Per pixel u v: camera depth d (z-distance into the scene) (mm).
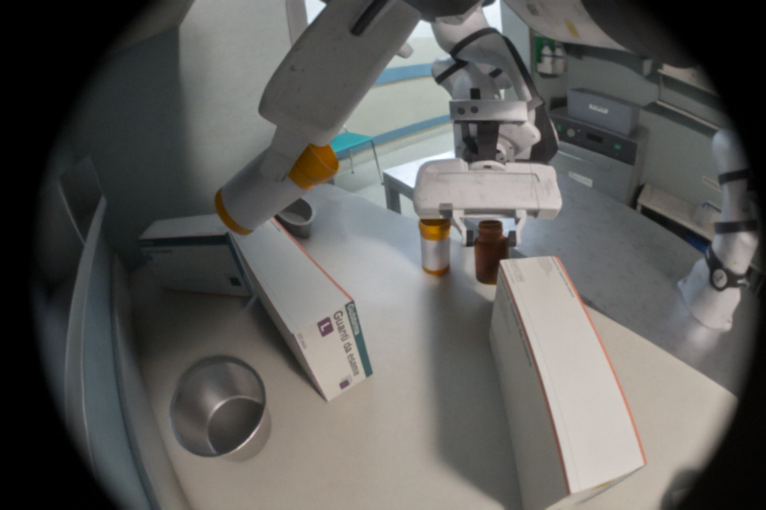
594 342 240
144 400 335
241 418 343
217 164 723
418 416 340
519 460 267
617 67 1473
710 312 436
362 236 622
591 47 1524
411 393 364
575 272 627
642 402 297
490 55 479
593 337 244
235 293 515
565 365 229
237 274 484
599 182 1521
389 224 646
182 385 316
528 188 414
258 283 356
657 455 237
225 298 520
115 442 205
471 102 337
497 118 336
